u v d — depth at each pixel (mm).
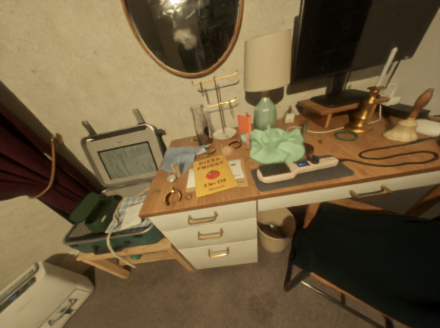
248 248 697
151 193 527
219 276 877
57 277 782
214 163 585
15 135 702
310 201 471
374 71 722
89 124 826
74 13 550
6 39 587
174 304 816
